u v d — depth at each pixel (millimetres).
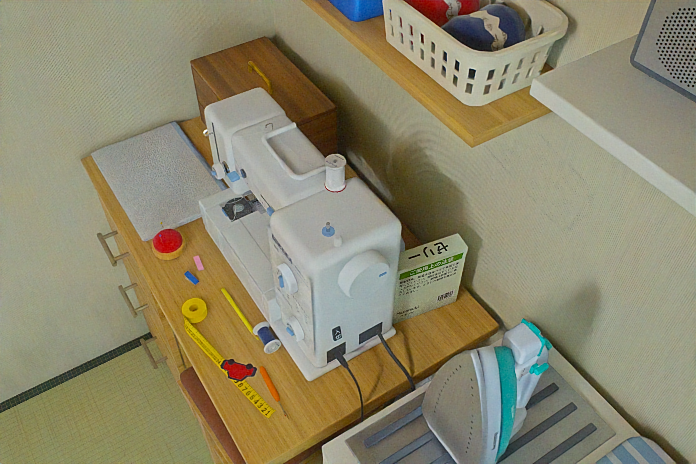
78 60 1318
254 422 1035
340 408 1052
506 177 1006
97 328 1841
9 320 1649
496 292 1164
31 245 1541
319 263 878
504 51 711
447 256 1072
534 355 775
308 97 1324
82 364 1901
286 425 1032
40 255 1574
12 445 1738
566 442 927
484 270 1169
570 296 990
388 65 835
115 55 1354
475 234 1146
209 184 1374
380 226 917
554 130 877
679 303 812
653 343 879
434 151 1152
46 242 1559
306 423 1034
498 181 1028
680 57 553
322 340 1005
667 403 902
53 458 1716
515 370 779
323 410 1049
